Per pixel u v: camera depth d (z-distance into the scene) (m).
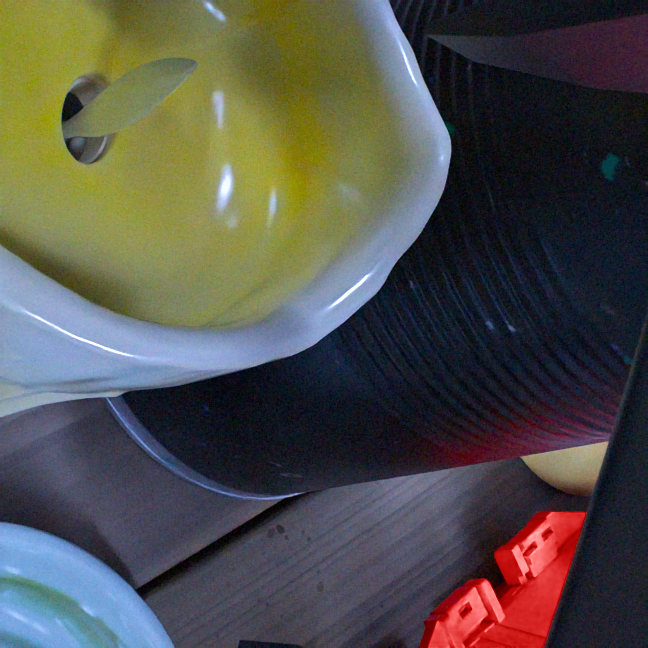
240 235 0.235
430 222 0.258
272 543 0.360
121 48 0.230
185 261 0.229
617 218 0.232
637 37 0.165
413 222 0.220
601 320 0.245
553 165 0.237
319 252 0.225
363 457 0.310
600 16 0.163
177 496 0.344
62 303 0.194
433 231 0.258
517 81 0.242
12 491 0.317
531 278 0.248
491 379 0.269
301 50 0.239
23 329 0.195
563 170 0.236
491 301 0.256
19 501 0.317
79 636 0.306
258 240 0.235
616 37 0.167
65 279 0.214
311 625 0.362
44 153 0.218
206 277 0.229
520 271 0.249
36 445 0.322
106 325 0.196
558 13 0.168
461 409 0.280
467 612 0.360
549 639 0.054
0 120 0.214
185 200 0.232
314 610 0.364
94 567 0.299
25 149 0.216
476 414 0.280
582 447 0.403
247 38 0.242
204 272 0.229
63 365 0.203
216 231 0.234
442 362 0.271
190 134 0.236
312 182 0.237
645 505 0.051
